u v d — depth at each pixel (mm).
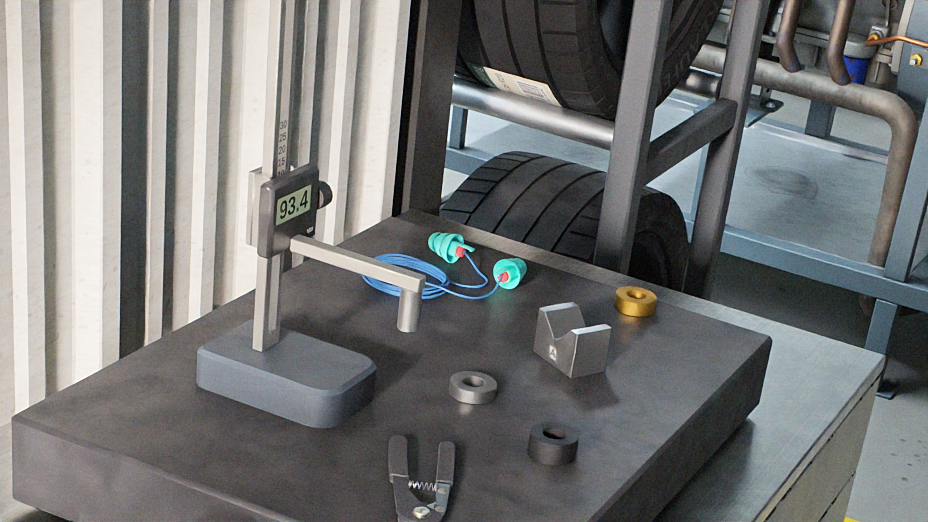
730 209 4074
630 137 2237
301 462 1399
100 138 1578
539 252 2098
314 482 1375
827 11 3918
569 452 1455
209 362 1470
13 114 1490
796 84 3722
